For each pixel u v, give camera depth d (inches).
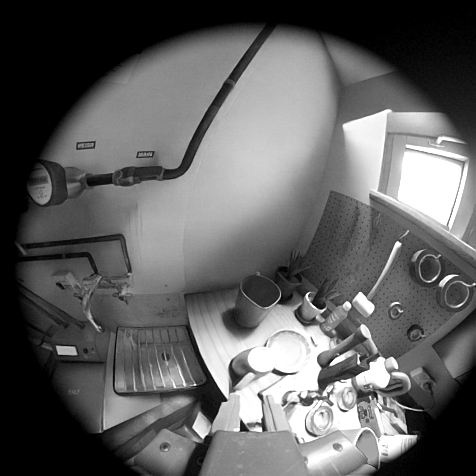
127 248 6.38
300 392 3.85
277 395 4.70
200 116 2.90
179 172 4.86
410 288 4.19
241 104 3.19
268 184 12.34
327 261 16.90
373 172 6.61
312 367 8.44
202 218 11.00
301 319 15.34
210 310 13.23
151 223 7.31
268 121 5.78
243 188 11.28
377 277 9.36
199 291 16.27
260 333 12.47
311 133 8.16
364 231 10.90
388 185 6.36
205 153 6.61
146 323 12.10
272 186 12.76
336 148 10.00
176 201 7.83
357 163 8.28
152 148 2.97
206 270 15.01
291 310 17.41
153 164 4.11
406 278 4.95
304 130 7.60
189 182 7.45
